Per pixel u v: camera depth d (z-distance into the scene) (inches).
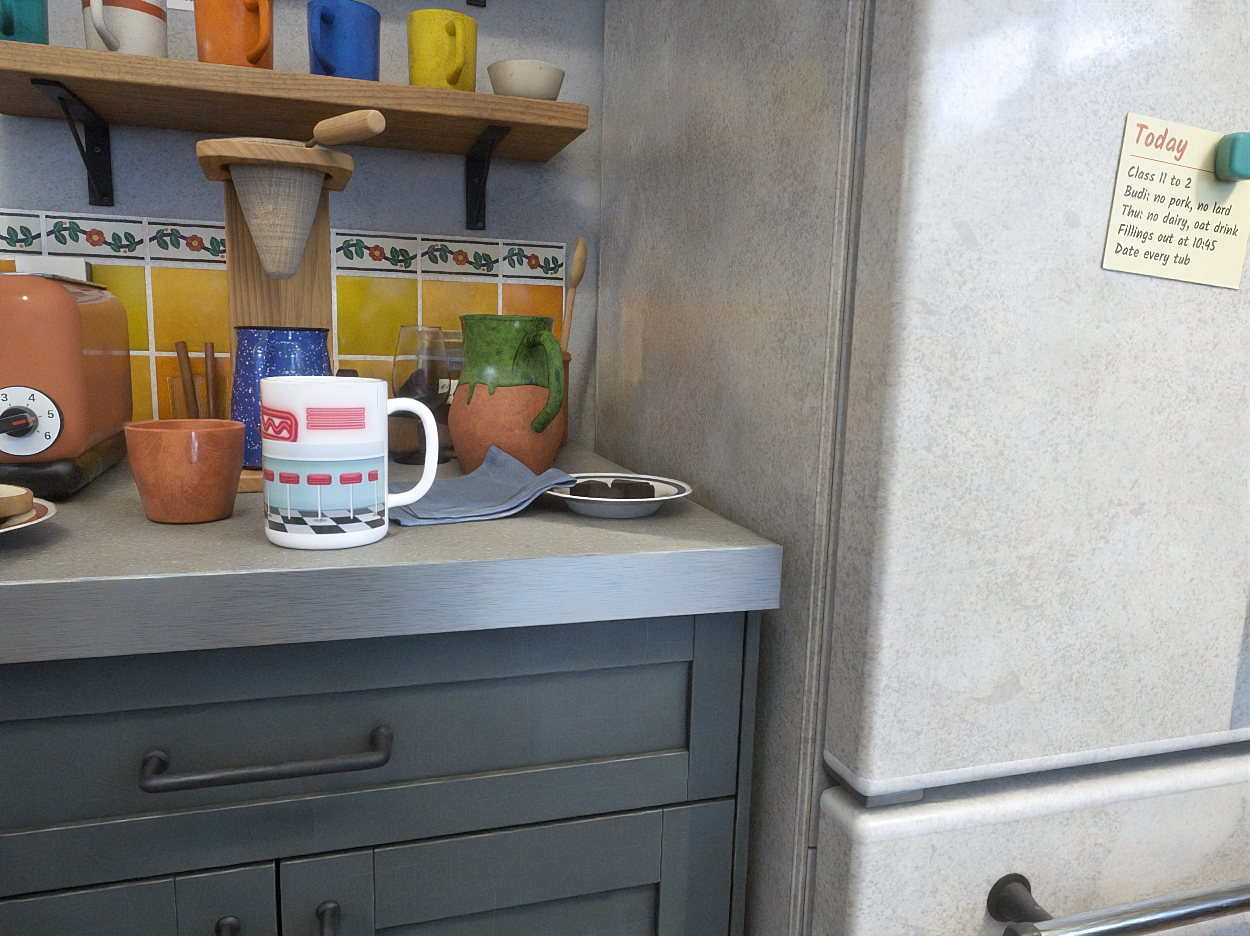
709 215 34.48
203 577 21.20
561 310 50.12
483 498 30.76
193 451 25.58
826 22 25.97
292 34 44.24
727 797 28.03
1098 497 25.82
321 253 36.19
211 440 25.84
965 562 24.75
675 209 37.97
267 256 32.57
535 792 25.80
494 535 26.05
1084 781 28.06
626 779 26.63
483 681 25.07
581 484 30.52
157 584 20.92
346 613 22.36
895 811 25.93
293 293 36.04
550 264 49.52
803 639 28.04
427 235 47.36
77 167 42.40
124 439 35.74
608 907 27.47
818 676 27.50
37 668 21.33
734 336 32.51
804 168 27.37
